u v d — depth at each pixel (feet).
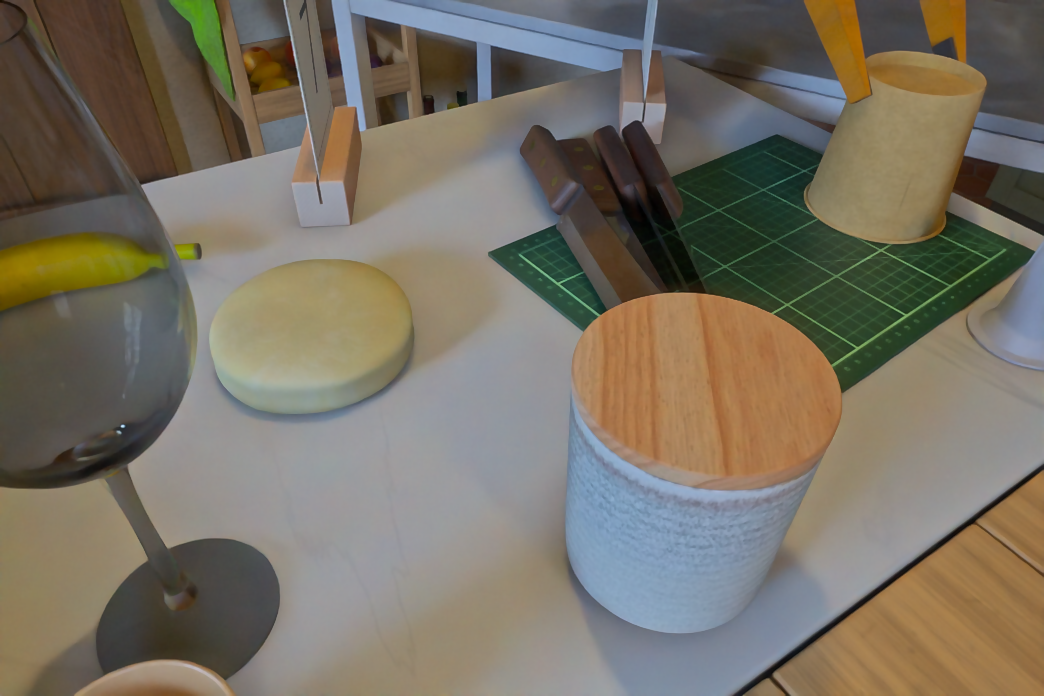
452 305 1.483
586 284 1.524
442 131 2.062
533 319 1.453
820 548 1.073
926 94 1.465
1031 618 0.996
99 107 5.315
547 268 1.564
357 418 1.250
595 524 0.866
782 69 2.498
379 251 1.620
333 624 0.975
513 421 1.250
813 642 0.971
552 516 1.108
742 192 1.814
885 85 1.502
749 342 0.859
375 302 1.333
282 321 1.272
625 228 1.614
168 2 5.622
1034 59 2.600
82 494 1.125
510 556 1.056
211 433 1.221
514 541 1.074
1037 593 1.024
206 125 6.291
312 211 1.660
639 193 1.652
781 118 2.158
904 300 1.500
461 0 2.998
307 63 1.574
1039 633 0.980
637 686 0.921
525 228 1.698
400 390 1.301
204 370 1.332
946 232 1.692
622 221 1.638
